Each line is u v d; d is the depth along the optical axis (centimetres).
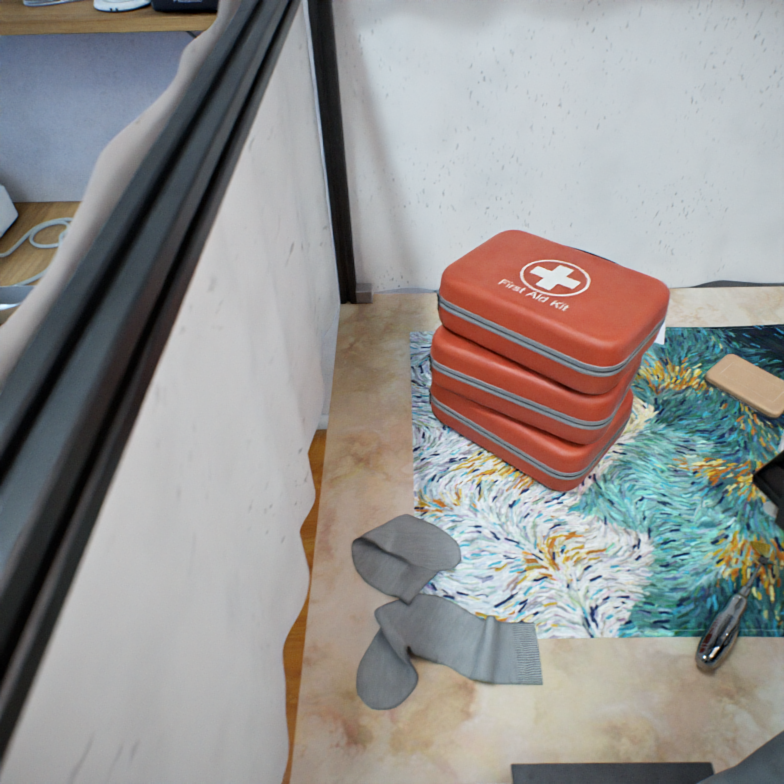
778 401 94.8
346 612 74.6
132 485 29.9
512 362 79.6
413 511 84.3
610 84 93.3
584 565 78.1
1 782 21.9
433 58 90.8
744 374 99.0
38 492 16.3
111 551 28.5
